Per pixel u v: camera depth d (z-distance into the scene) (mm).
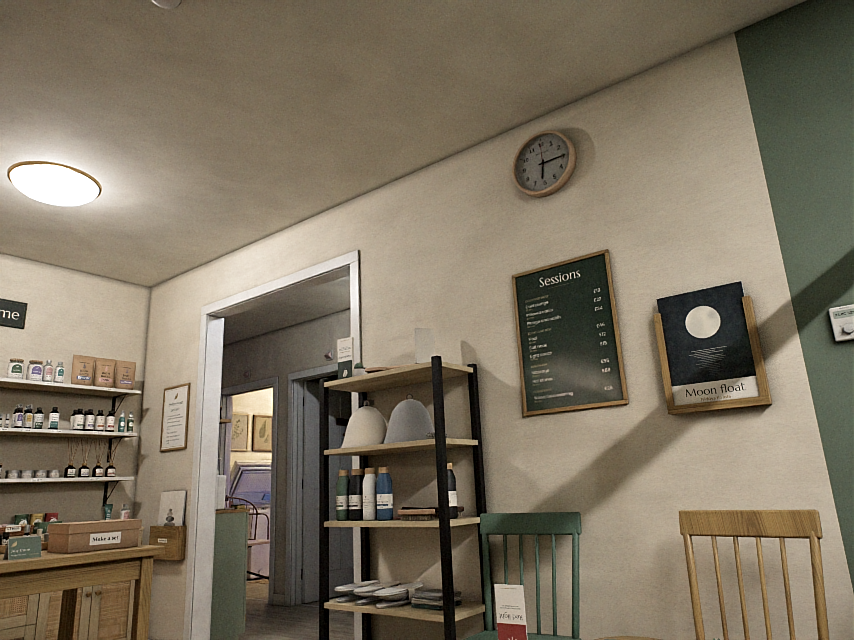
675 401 2205
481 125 2881
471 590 2609
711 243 2255
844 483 1879
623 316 2413
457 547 2690
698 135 2359
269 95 2595
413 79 2535
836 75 2099
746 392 2067
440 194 3134
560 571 2383
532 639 2106
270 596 5628
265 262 3976
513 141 2906
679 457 2189
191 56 2345
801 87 2161
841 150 2048
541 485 2498
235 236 3989
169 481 4207
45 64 2353
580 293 2539
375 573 2947
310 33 2255
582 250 2576
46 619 3555
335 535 5984
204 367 4188
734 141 2271
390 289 3232
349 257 3458
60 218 3627
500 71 2510
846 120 2055
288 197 3496
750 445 2056
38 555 2066
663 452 2226
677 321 2252
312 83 2531
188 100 2604
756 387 2051
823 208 2050
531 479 2530
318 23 2209
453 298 2958
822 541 1887
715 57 2373
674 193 2376
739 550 2020
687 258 2299
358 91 2595
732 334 2128
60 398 4198
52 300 4283
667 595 2130
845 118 2058
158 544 4032
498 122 2863
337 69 2454
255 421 8617
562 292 2592
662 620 2126
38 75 2411
